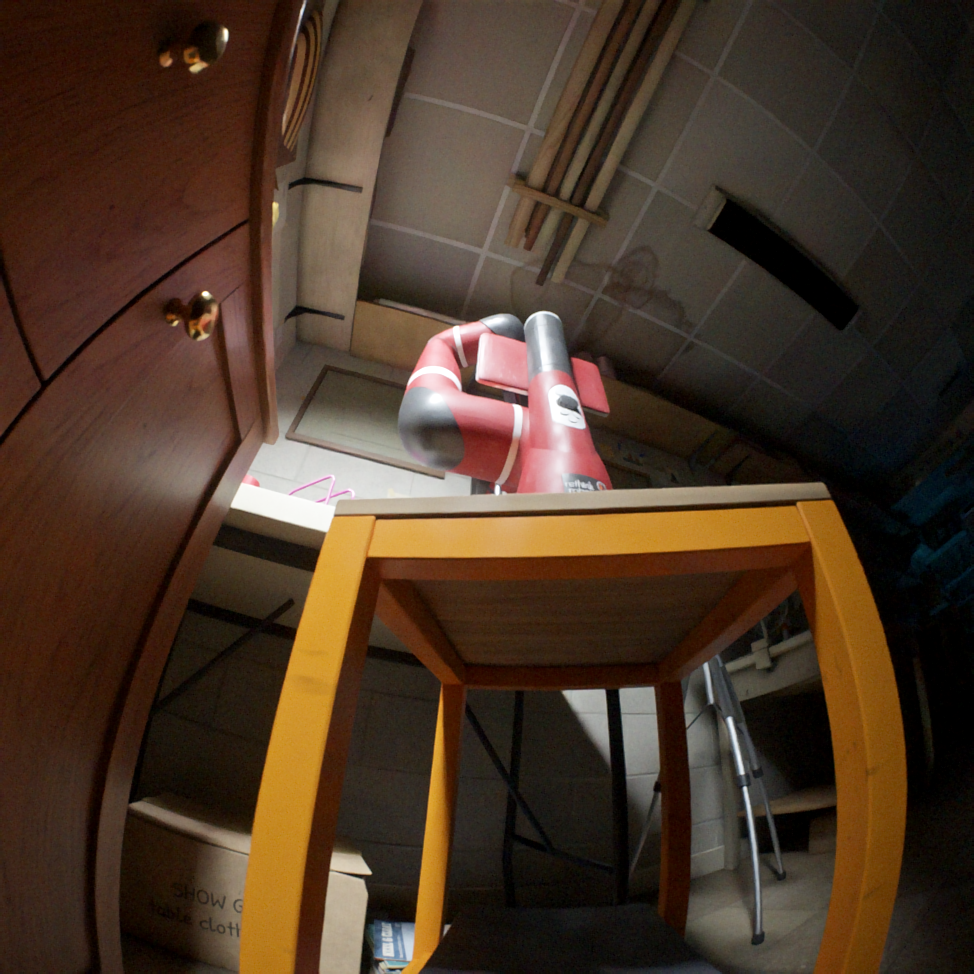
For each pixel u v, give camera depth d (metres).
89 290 0.139
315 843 0.150
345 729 0.202
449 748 0.498
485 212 1.573
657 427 1.934
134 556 0.254
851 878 0.075
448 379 0.705
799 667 0.933
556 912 0.302
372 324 1.630
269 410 0.458
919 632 1.398
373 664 1.037
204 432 0.337
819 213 1.222
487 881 0.749
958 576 2.255
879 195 0.987
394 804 0.828
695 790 1.011
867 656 0.145
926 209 0.863
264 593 0.765
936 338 1.420
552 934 0.242
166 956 0.195
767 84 0.834
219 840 0.398
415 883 0.711
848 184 1.036
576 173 1.269
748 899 0.510
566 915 0.290
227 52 0.131
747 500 0.226
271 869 0.134
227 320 0.305
